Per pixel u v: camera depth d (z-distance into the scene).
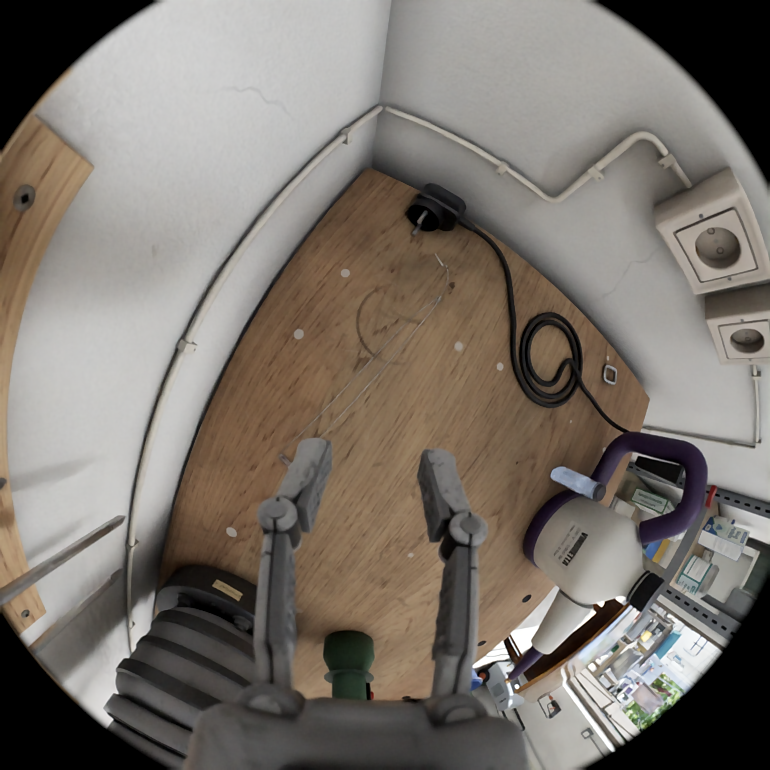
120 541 0.130
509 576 0.257
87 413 0.081
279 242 0.198
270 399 0.230
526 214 0.206
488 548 0.252
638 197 0.099
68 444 0.069
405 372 0.240
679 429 0.281
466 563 0.052
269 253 0.195
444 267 0.241
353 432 0.237
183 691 0.065
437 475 0.084
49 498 0.054
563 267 0.238
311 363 0.233
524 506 0.255
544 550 0.216
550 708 0.564
